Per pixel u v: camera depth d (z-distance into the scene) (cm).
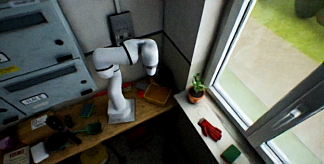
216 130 97.1
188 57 94.9
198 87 96.7
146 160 175.9
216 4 70.0
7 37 50.8
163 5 98.1
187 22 82.5
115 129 112.6
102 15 85.4
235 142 95.2
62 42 59.8
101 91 127.5
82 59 73.4
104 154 158.9
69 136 94.1
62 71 69.0
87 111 117.1
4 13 46.3
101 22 87.8
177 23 91.5
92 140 107.7
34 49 57.1
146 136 190.6
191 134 140.6
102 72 79.3
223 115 105.0
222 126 100.7
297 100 58.4
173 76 126.9
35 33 53.7
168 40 110.4
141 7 92.7
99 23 87.7
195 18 75.5
